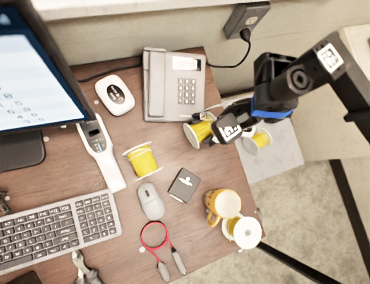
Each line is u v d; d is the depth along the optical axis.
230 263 1.370
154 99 0.549
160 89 0.545
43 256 0.486
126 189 0.571
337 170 1.642
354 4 0.745
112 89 0.554
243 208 0.654
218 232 0.623
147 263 0.561
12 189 0.503
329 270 1.562
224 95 1.439
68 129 0.552
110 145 0.525
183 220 0.600
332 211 1.637
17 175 0.509
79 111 0.398
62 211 0.503
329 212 1.628
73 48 0.520
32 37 0.207
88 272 0.509
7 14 0.178
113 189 0.508
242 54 0.871
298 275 1.489
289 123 0.961
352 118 0.310
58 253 0.500
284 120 0.956
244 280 1.381
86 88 0.576
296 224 1.537
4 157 0.497
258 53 0.913
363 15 0.861
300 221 1.549
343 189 1.640
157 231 0.578
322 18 0.775
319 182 1.639
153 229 0.576
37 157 0.515
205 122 0.574
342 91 0.305
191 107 0.616
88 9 0.345
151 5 0.378
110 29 0.495
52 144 0.537
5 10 0.174
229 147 0.668
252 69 1.098
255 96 0.337
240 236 0.554
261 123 0.922
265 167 0.899
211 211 0.578
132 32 0.529
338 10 0.752
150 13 0.485
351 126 0.990
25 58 0.232
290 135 0.955
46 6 0.320
